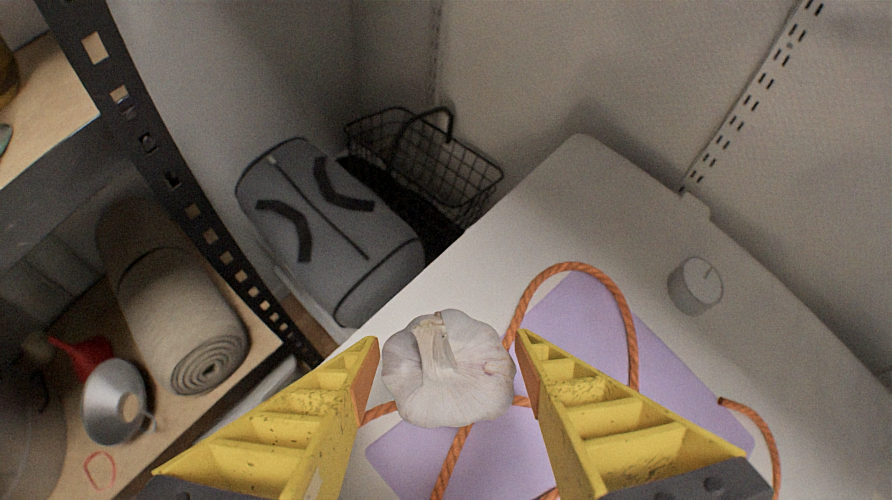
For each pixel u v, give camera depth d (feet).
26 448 0.919
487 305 0.899
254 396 1.962
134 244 1.395
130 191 1.707
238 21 1.644
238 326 1.472
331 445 0.296
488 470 0.686
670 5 1.010
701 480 0.184
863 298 0.977
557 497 0.639
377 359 0.506
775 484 0.633
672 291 0.938
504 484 0.671
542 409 0.359
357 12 2.161
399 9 1.918
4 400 0.891
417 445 0.705
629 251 1.027
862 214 0.857
